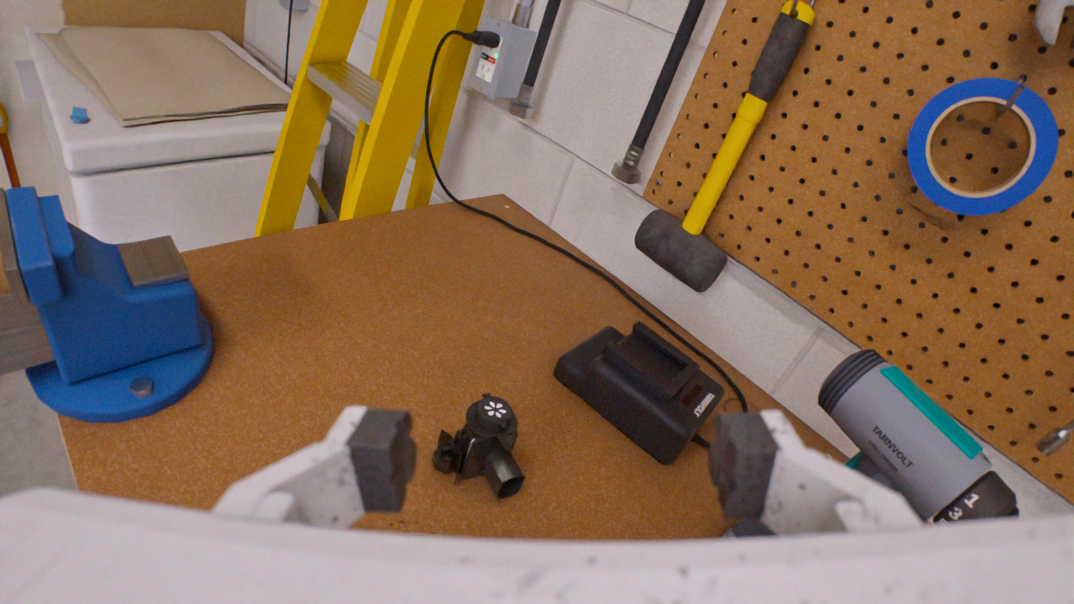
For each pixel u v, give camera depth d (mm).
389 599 57
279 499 84
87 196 733
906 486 295
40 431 1098
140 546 62
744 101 505
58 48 907
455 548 66
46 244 269
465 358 515
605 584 59
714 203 560
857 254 501
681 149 606
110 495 293
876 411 314
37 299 264
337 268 562
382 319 521
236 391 395
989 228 412
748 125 509
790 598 55
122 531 64
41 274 259
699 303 669
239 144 888
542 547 67
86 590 55
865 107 460
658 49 615
